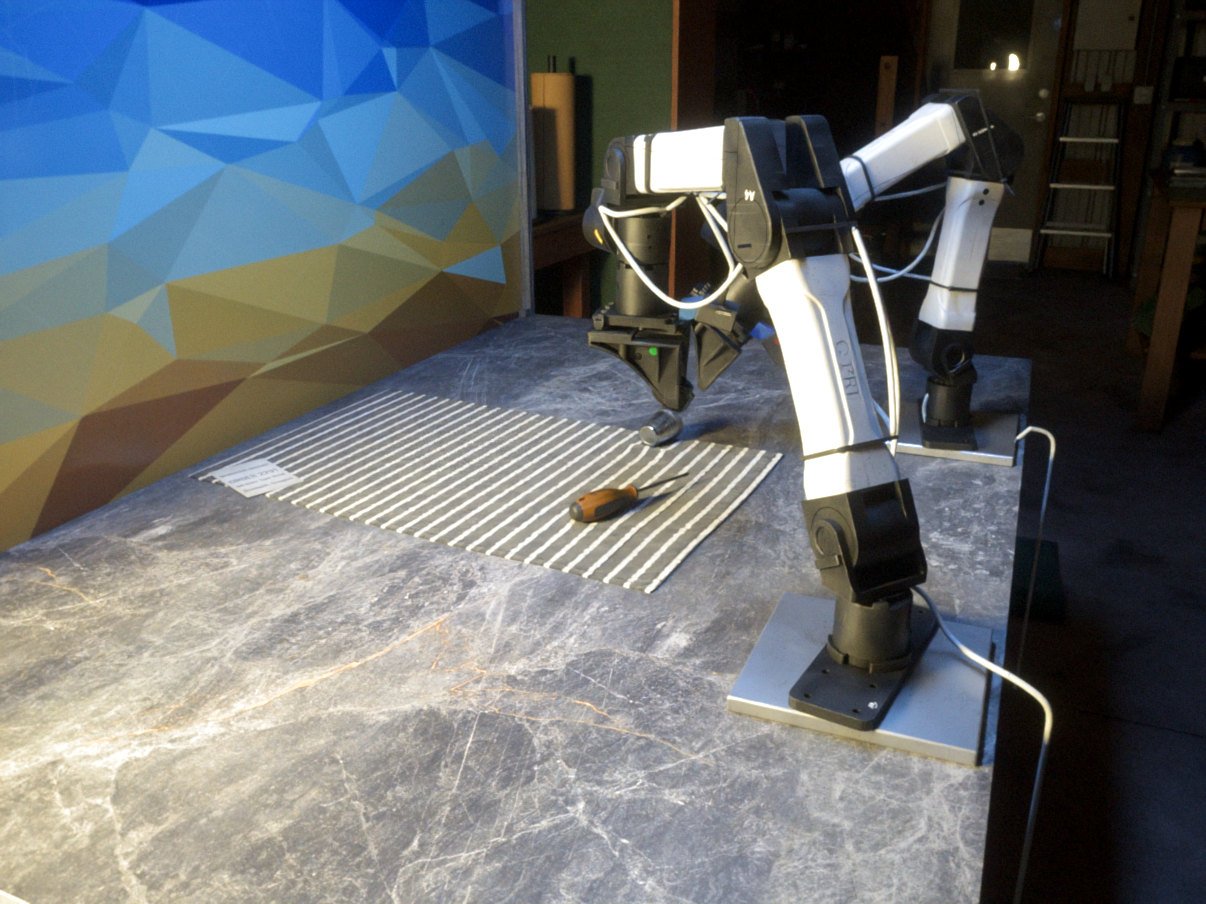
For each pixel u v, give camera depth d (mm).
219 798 721
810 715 789
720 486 1259
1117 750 1993
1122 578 2675
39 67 1063
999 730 2059
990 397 1605
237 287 1380
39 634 935
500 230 2036
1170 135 6475
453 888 640
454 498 1229
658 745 777
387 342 1725
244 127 1351
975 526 1148
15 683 859
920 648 869
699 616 962
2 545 1099
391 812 707
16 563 1074
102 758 763
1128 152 6453
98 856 666
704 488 1253
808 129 847
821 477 825
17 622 956
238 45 1321
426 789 730
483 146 1932
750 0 7232
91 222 1150
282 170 1430
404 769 751
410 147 1711
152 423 1273
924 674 841
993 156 1260
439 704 829
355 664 886
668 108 2945
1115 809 1831
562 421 1499
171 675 870
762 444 1408
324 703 831
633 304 1079
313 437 1440
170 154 1242
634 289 1073
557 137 2883
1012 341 5060
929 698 808
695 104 3066
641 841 679
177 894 635
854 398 820
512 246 2092
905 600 821
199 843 678
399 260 1726
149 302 1243
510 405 1581
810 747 773
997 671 823
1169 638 2388
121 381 1220
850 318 833
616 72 2975
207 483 1285
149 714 817
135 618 963
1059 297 6055
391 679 864
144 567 1064
